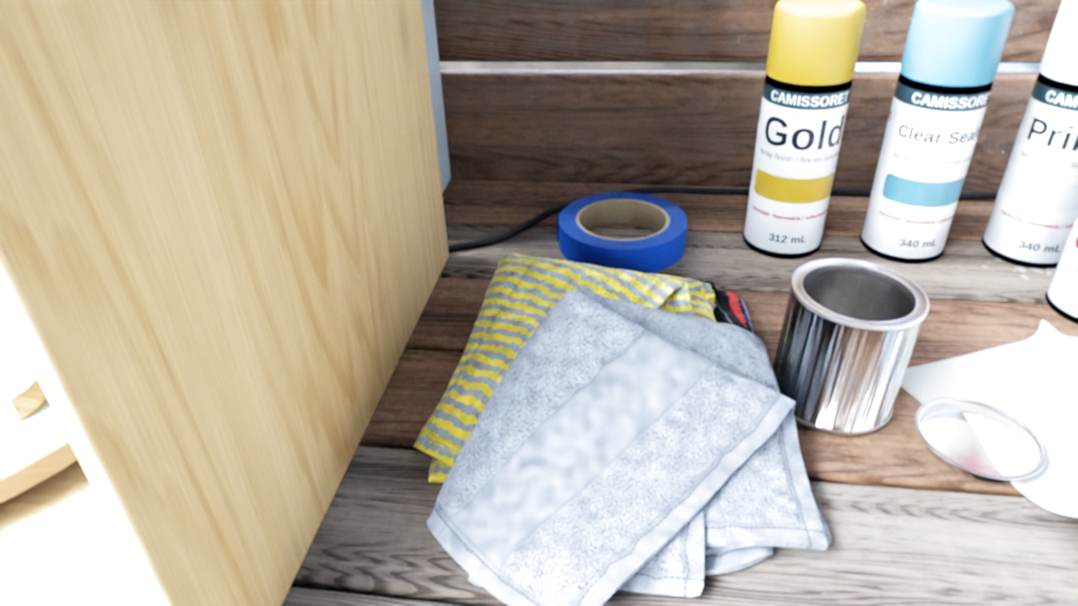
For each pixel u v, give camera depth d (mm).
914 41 546
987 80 537
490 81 751
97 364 231
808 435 453
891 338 409
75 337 221
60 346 215
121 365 242
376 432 469
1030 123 569
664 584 357
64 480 430
